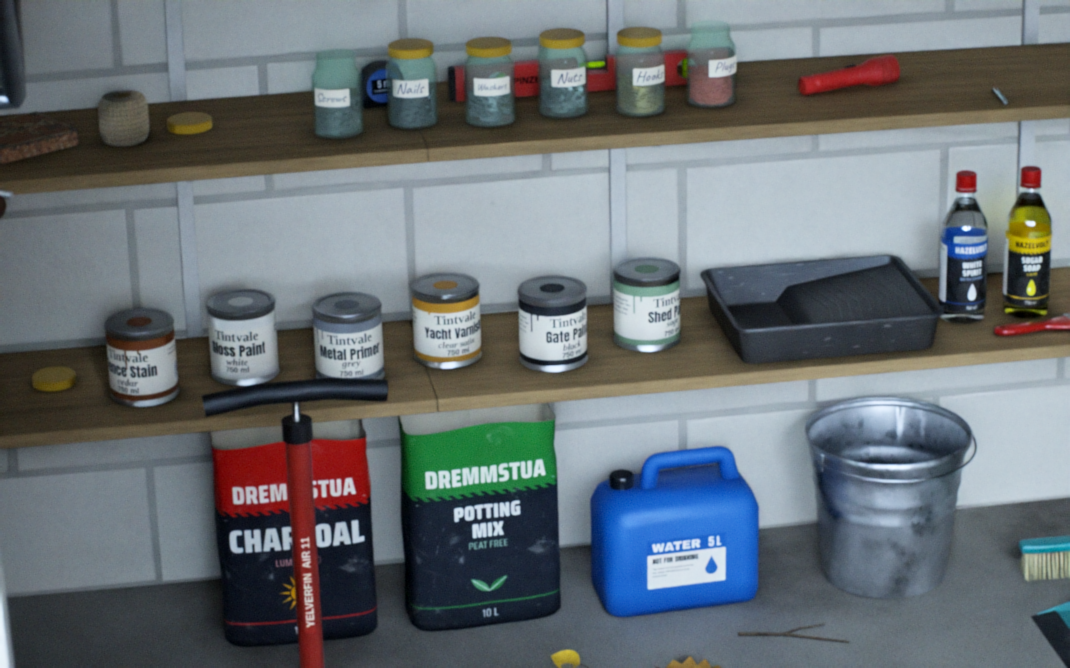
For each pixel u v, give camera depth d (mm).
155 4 4320
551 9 4435
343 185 4485
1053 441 4881
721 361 4372
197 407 4242
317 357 4309
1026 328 4443
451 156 4115
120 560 4657
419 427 4488
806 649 4429
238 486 4360
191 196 4427
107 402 4267
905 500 4495
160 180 4051
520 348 4375
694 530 4504
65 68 4332
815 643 4447
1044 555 4630
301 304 4546
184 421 4196
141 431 4190
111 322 4252
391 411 4248
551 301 4300
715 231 4624
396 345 4461
